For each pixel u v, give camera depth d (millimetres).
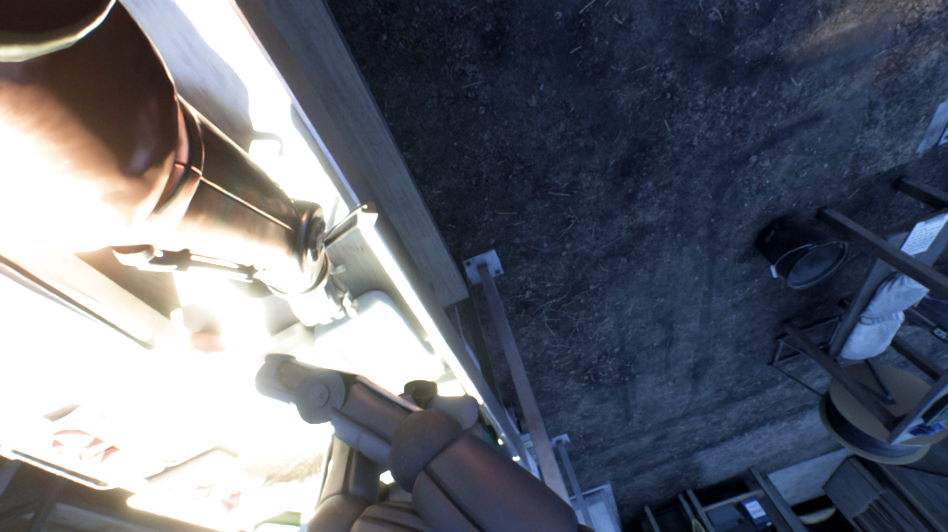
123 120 127
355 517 84
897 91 1656
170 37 379
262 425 779
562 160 1535
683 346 2571
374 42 1160
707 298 2299
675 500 4718
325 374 101
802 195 1930
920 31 1505
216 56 395
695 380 2906
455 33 1189
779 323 2644
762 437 3973
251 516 940
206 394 692
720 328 2530
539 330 2155
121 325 496
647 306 2223
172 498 845
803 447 4441
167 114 143
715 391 3088
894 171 1961
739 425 3639
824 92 1591
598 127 1481
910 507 4748
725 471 4416
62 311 445
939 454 3938
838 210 2055
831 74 1547
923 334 3217
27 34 83
